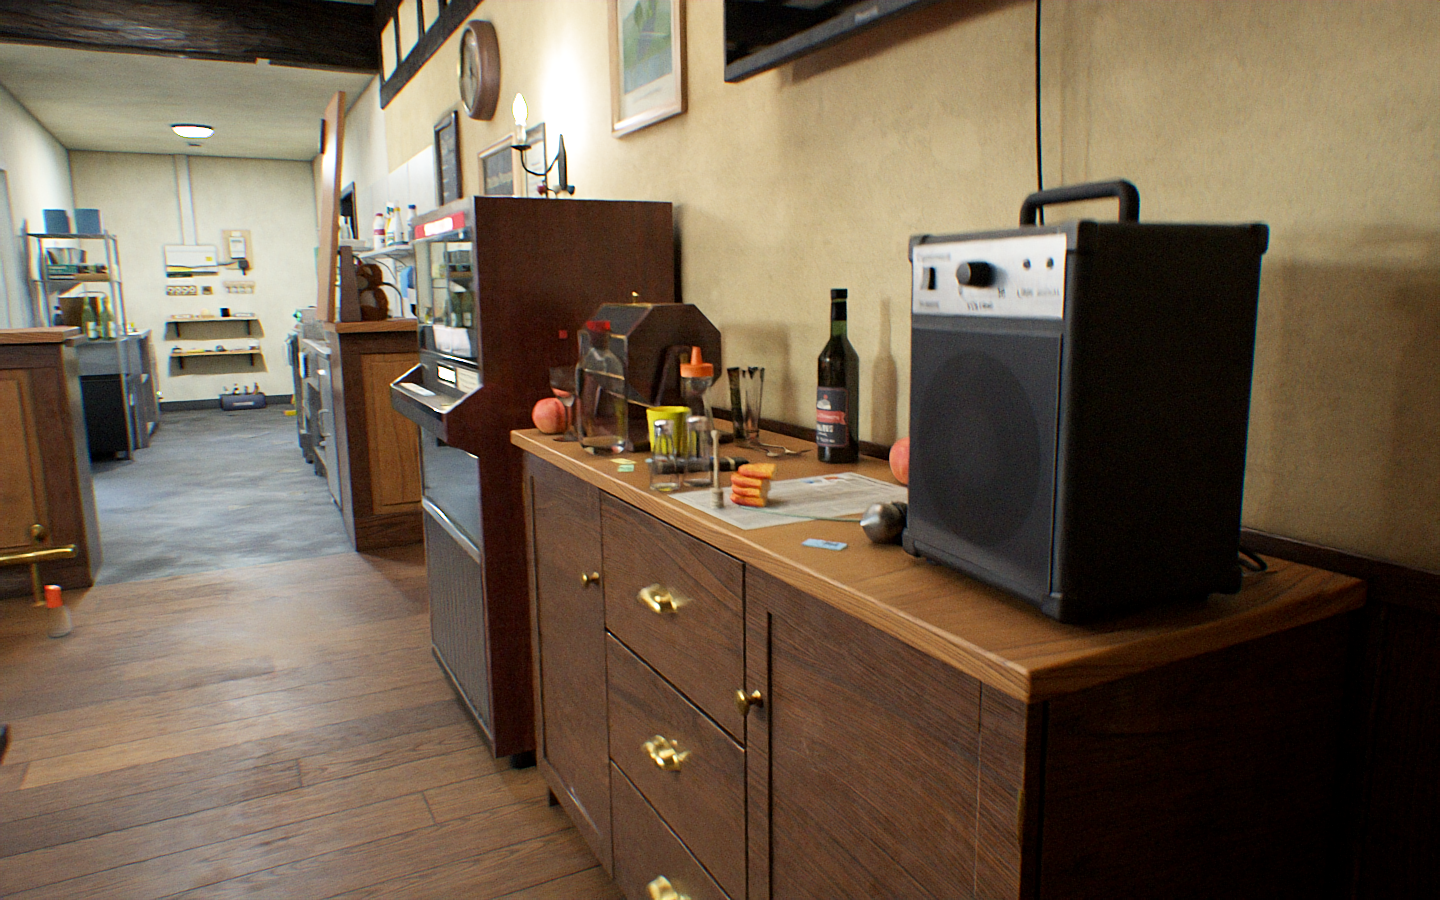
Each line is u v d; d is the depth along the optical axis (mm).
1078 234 784
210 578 4049
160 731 2640
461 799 2267
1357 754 1030
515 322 2210
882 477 1529
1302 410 1049
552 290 2241
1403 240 945
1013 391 870
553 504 1939
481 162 3984
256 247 10014
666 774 1509
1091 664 792
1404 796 991
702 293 2315
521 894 1908
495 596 2280
